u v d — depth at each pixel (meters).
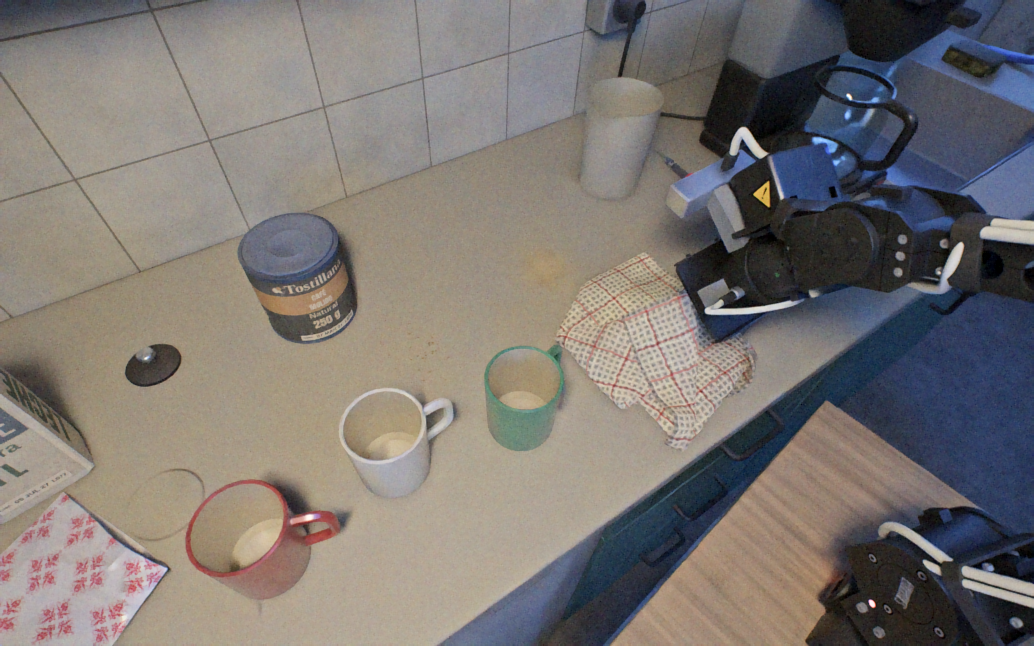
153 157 0.657
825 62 0.867
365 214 0.829
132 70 0.588
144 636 0.475
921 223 0.356
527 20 0.825
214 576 0.423
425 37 0.751
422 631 0.483
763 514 0.591
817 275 0.411
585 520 0.548
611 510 0.555
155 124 0.635
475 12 0.768
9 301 0.673
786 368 0.671
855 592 0.483
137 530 0.531
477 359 0.668
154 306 0.707
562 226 0.824
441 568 0.516
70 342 0.668
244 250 0.607
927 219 0.370
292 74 0.684
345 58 0.708
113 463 0.573
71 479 0.552
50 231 0.647
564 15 0.857
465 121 0.885
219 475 0.568
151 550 0.520
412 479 0.537
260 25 0.628
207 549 0.465
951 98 1.170
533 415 0.526
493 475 0.575
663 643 0.512
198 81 0.631
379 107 0.782
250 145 0.714
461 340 0.685
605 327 0.656
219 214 0.753
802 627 0.523
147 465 0.572
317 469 0.574
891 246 0.357
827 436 0.652
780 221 0.432
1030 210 0.877
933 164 1.237
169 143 0.657
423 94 0.808
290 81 0.689
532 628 0.869
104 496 0.551
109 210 0.669
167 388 0.631
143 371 0.634
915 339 1.524
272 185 0.768
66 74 0.559
